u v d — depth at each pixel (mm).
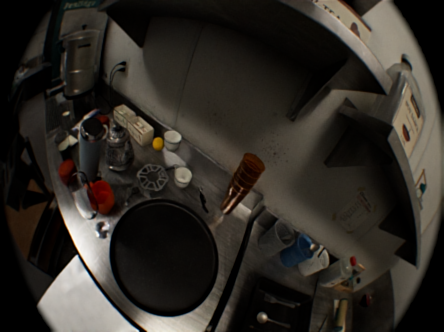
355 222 437
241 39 371
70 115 445
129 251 302
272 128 468
